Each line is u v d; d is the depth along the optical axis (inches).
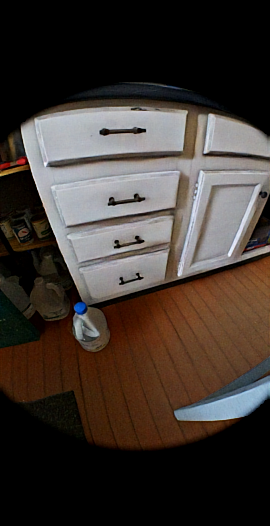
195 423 20.73
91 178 16.64
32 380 25.12
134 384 25.35
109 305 36.72
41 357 28.23
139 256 25.80
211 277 42.74
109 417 21.76
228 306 36.00
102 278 25.89
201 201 22.42
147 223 22.02
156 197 19.80
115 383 25.47
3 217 30.93
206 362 27.54
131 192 18.36
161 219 22.48
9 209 33.93
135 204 19.51
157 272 29.63
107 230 20.72
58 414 21.39
